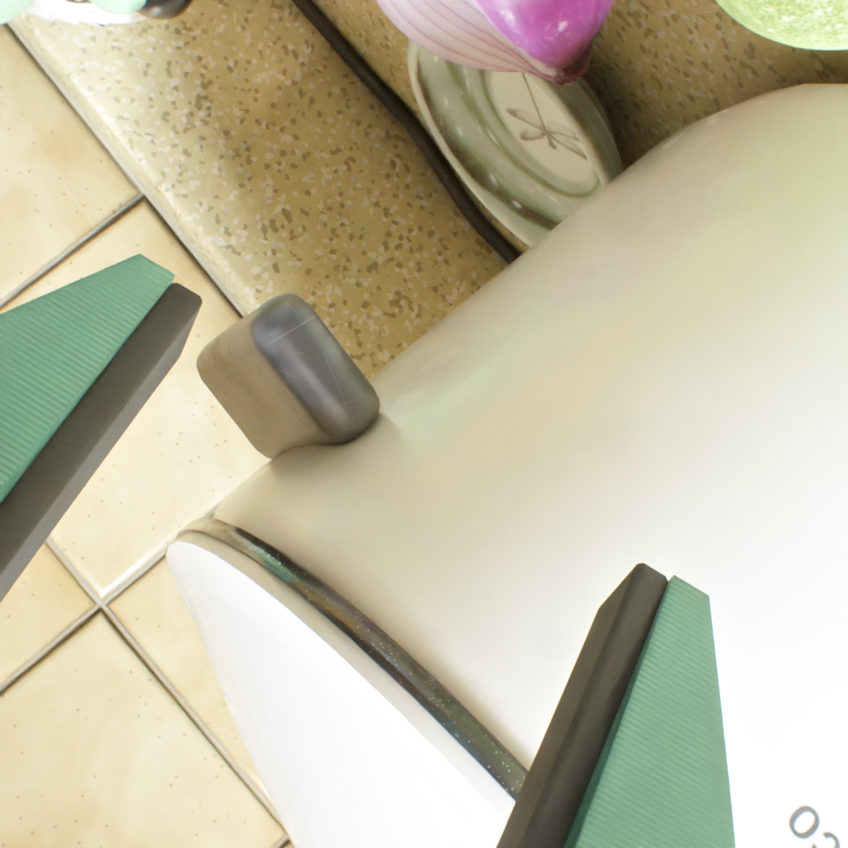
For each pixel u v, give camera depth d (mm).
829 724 296
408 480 334
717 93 460
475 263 647
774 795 292
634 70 487
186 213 623
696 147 393
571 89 492
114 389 85
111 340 86
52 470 81
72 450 82
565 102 486
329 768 336
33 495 80
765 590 303
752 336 330
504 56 445
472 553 314
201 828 616
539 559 310
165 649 622
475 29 442
